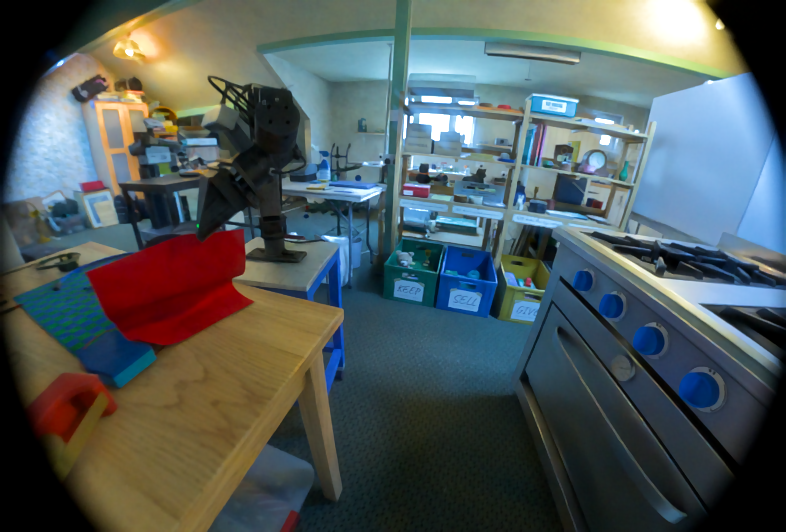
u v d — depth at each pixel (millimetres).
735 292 417
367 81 4150
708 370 318
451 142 1733
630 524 385
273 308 466
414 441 945
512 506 721
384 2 1930
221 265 389
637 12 1443
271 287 655
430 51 2647
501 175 4198
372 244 2918
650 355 442
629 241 661
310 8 2053
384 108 4272
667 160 1258
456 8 1876
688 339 341
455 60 2857
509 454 894
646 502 369
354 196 1649
